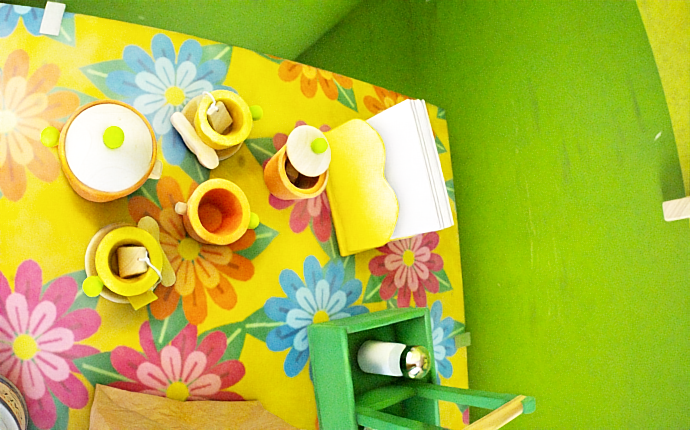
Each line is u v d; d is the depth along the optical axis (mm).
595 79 538
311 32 1087
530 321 618
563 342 572
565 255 578
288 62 469
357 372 461
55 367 288
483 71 698
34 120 300
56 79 314
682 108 441
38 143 301
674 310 447
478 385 687
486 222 692
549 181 601
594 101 541
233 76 424
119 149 268
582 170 559
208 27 1013
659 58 460
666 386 445
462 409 570
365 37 959
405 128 398
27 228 290
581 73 555
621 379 496
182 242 371
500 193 671
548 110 601
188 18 962
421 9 816
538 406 594
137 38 363
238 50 431
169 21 961
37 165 299
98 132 261
